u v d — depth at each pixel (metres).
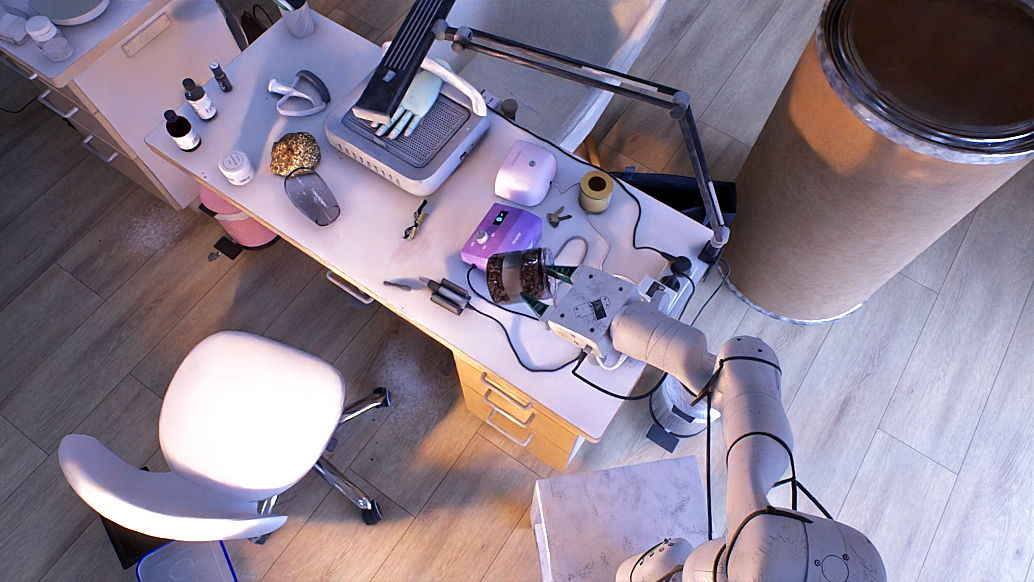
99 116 1.745
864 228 1.612
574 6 1.779
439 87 1.437
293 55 1.580
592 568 1.199
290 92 1.509
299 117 1.504
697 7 2.707
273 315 2.120
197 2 1.812
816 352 2.088
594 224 1.395
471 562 1.821
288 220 1.391
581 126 1.662
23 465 1.916
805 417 2.001
